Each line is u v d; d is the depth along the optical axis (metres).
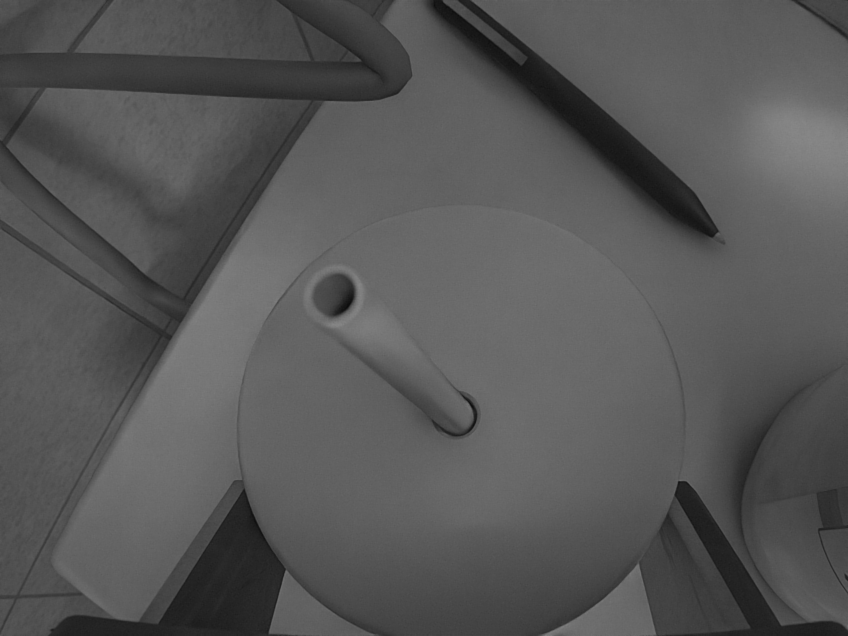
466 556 0.119
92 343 0.300
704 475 0.208
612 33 0.254
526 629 0.115
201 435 0.228
